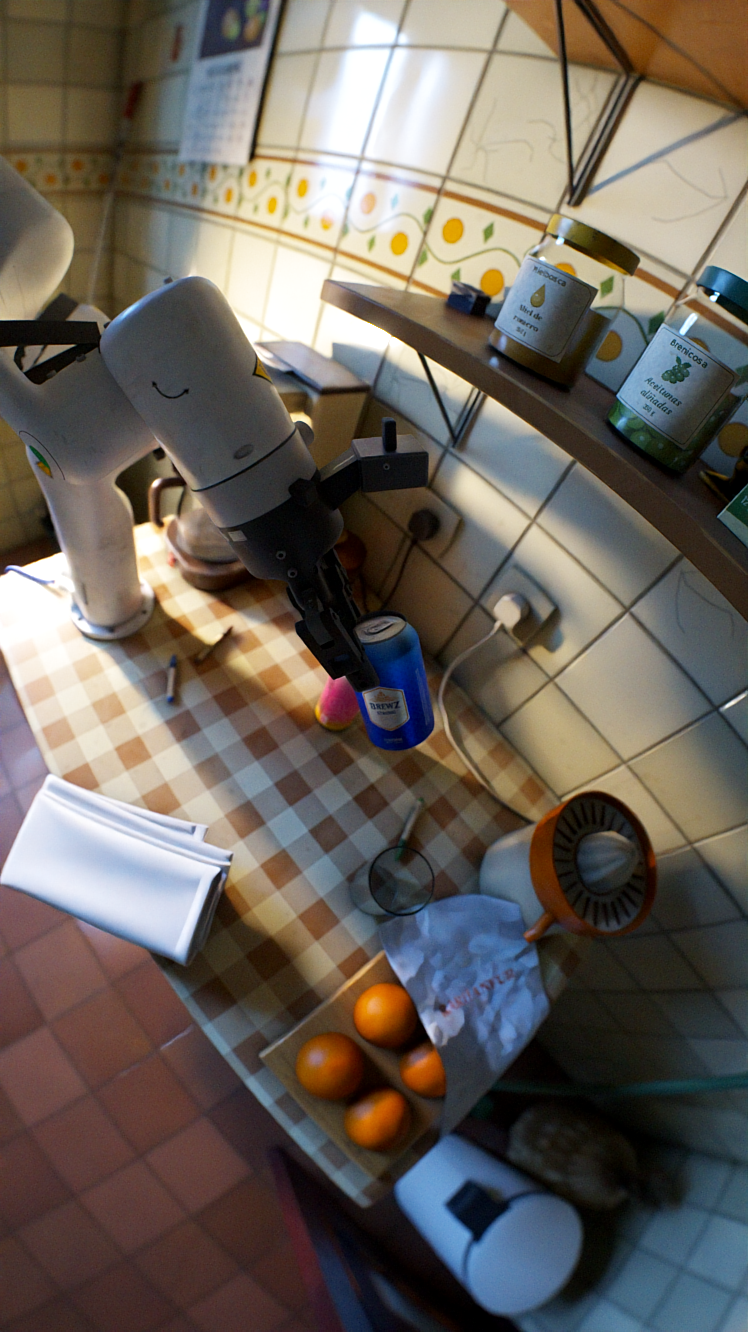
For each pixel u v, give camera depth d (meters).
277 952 0.426
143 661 0.576
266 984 0.404
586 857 0.401
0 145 0.531
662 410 0.213
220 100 0.427
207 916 0.378
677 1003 0.561
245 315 0.680
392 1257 0.604
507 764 0.636
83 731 0.501
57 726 0.494
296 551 0.263
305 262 0.527
